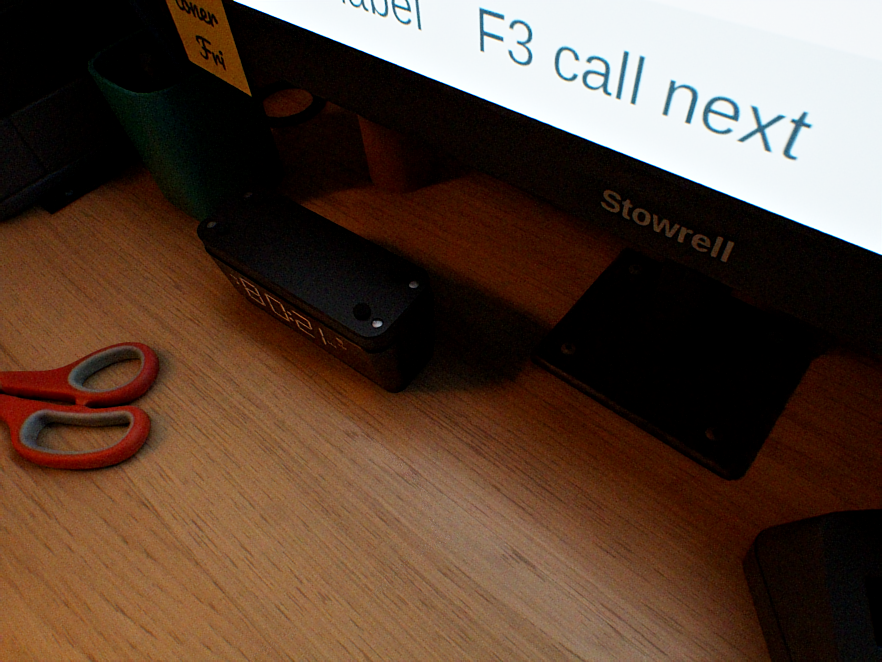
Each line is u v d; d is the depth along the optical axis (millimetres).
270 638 252
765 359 304
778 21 120
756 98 133
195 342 351
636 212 178
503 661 240
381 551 270
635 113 156
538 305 347
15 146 410
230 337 352
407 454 297
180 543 280
